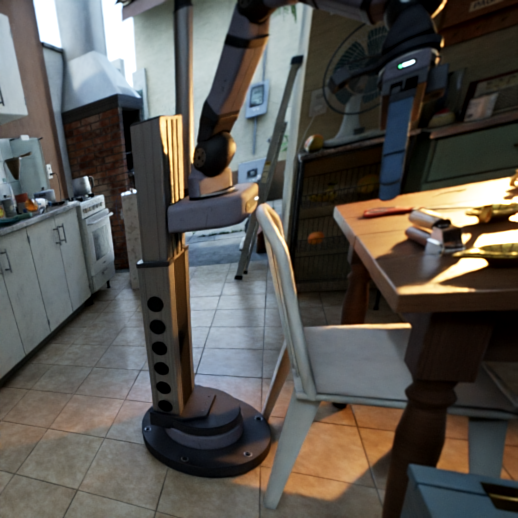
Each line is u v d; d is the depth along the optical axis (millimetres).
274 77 5284
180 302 1263
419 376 680
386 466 1218
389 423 1372
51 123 3526
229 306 2582
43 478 1451
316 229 2349
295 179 2279
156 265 1145
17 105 2556
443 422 715
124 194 3048
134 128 1016
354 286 1269
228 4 5170
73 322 2941
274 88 5332
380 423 1379
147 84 5943
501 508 594
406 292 611
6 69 2445
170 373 1312
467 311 611
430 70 599
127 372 2051
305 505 1144
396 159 594
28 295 2299
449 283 610
